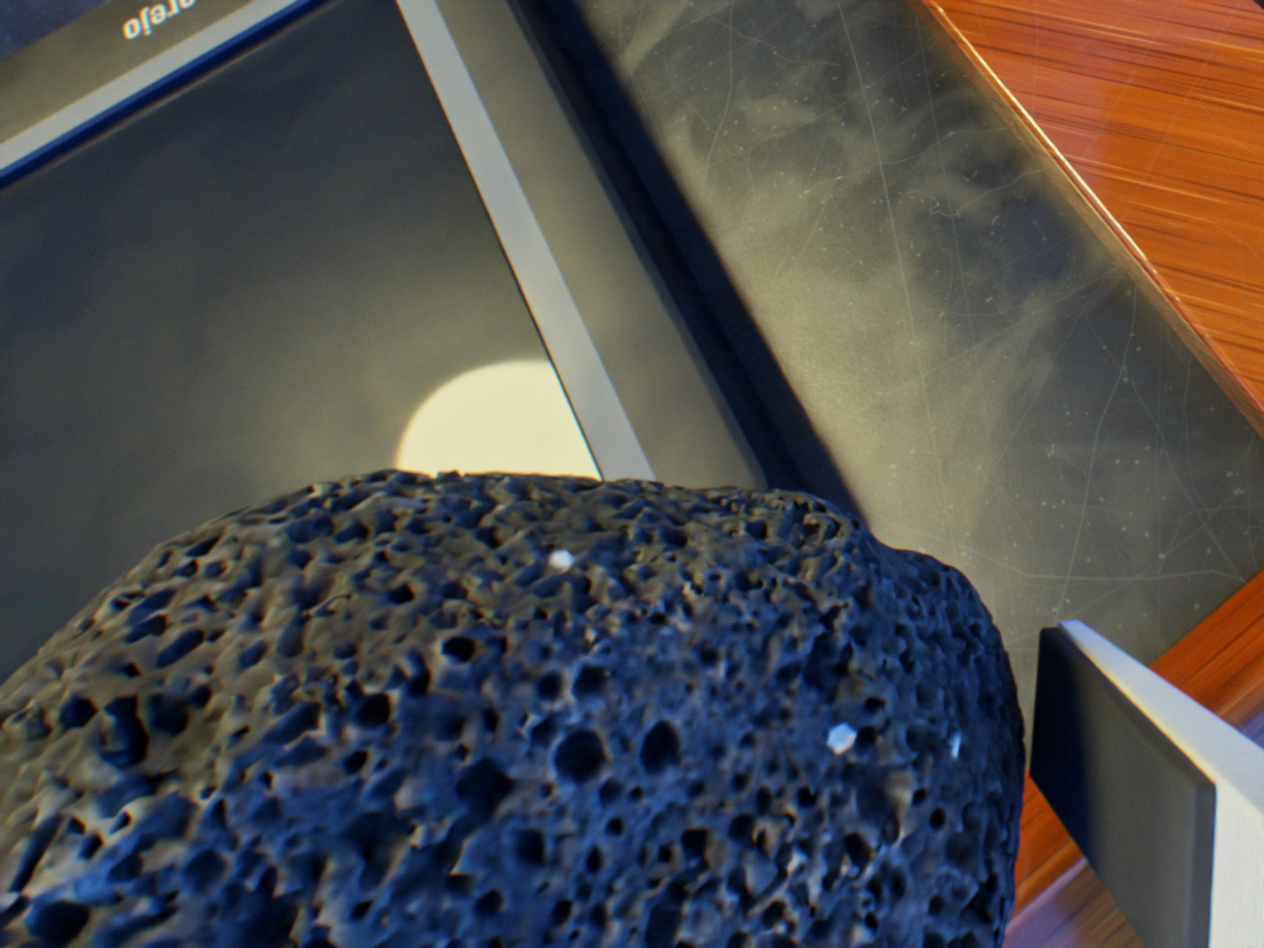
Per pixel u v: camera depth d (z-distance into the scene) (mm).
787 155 226
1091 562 177
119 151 231
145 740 62
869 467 190
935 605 91
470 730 65
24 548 187
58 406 200
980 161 218
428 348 195
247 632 66
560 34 250
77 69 241
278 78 235
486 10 233
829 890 73
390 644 66
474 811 64
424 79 229
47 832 57
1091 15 209
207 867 58
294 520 75
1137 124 196
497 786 66
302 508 76
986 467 187
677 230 220
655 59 244
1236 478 180
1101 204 189
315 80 233
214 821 58
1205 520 177
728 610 76
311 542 74
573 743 69
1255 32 202
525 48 225
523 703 67
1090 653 97
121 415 197
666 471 174
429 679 66
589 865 67
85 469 193
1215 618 163
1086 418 189
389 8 241
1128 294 199
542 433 184
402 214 212
